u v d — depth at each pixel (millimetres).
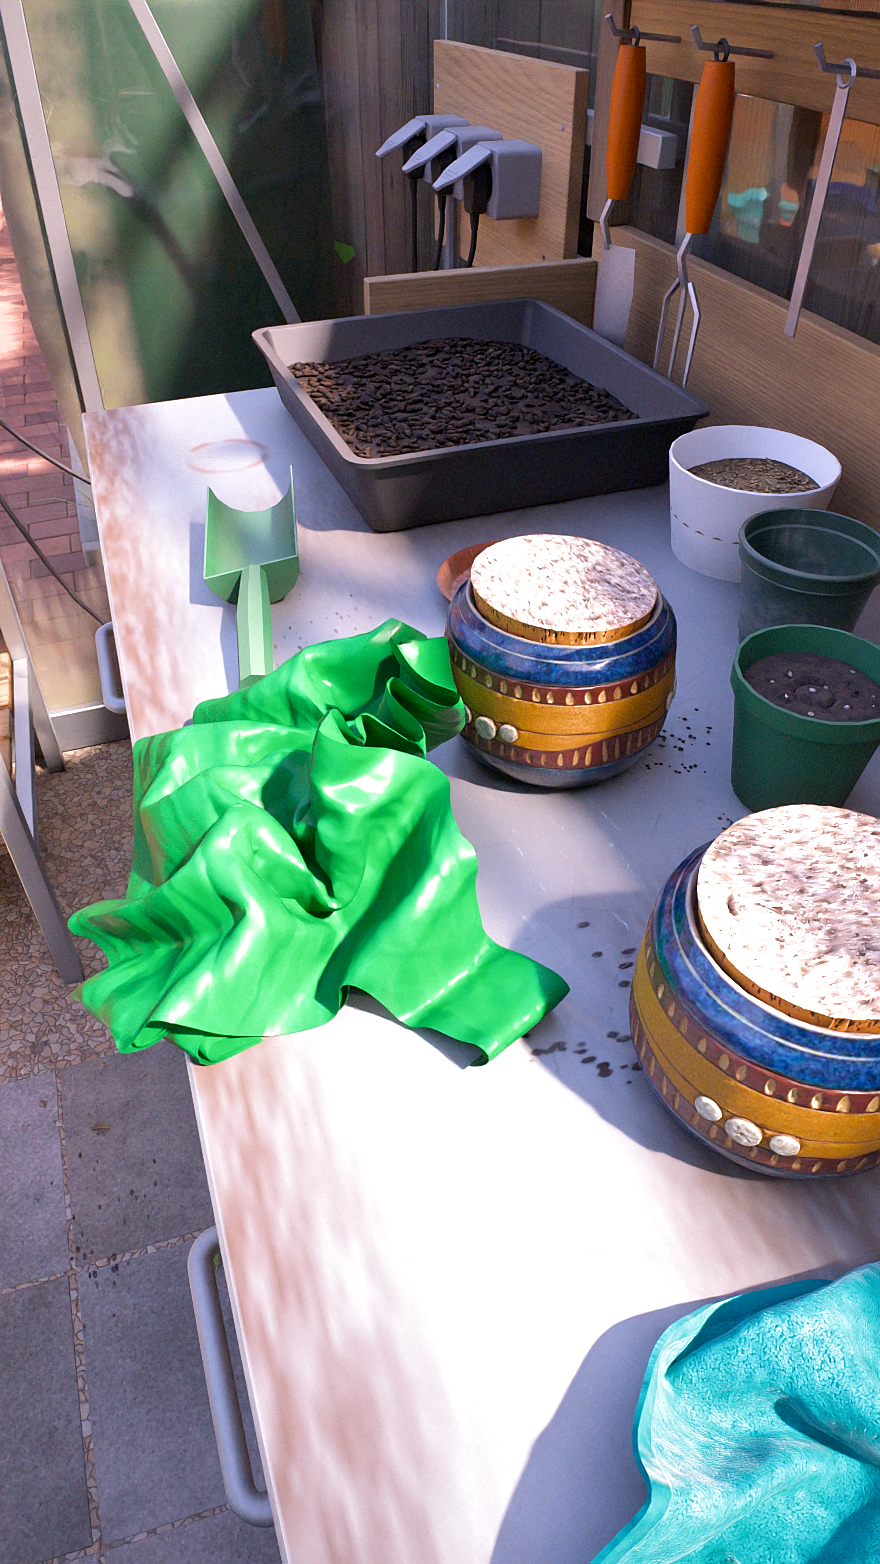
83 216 1483
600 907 493
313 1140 400
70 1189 1255
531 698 502
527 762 528
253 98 1448
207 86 1401
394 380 944
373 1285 356
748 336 828
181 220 1490
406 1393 329
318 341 981
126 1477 1012
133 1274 1175
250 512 785
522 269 1021
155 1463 1022
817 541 649
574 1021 442
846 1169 356
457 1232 371
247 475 870
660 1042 371
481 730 528
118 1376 1088
